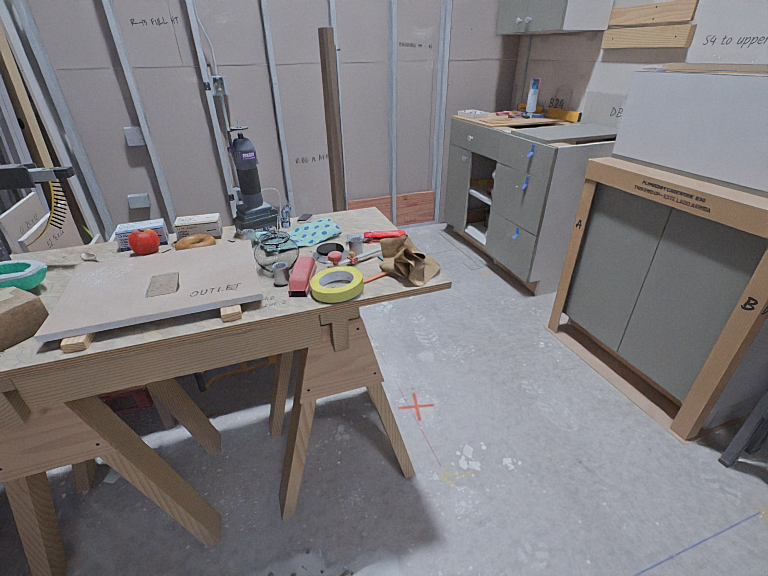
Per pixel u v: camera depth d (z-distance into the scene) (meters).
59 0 2.068
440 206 3.330
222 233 1.189
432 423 1.586
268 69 2.530
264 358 1.939
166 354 0.783
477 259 2.816
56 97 2.182
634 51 2.095
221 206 2.842
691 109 1.357
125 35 2.221
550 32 2.414
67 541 1.219
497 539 1.207
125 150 2.485
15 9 2.028
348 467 1.423
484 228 2.961
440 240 3.119
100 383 0.766
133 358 0.764
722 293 1.302
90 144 2.410
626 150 1.612
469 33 2.731
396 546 1.194
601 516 1.262
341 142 1.571
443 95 2.896
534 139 2.046
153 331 0.773
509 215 2.335
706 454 1.448
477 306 2.307
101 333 0.770
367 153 3.010
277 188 2.912
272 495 1.337
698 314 1.388
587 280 1.836
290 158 2.840
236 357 0.841
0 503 1.326
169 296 0.818
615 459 1.436
